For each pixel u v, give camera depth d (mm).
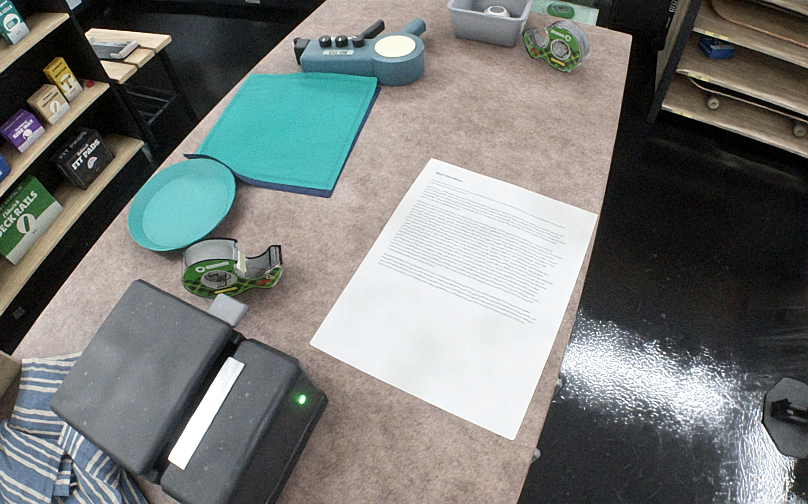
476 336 450
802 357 1279
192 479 292
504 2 772
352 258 513
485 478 378
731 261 1506
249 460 305
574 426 1248
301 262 514
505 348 443
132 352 337
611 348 1370
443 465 387
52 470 366
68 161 1594
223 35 2561
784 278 1448
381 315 469
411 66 656
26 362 425
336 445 402
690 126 1904
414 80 679
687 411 1235
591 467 1179
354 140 616
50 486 361
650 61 2189
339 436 406
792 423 1162
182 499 288
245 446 305
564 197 543
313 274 505
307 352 454
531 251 502
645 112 1963
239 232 543
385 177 576
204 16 2740
